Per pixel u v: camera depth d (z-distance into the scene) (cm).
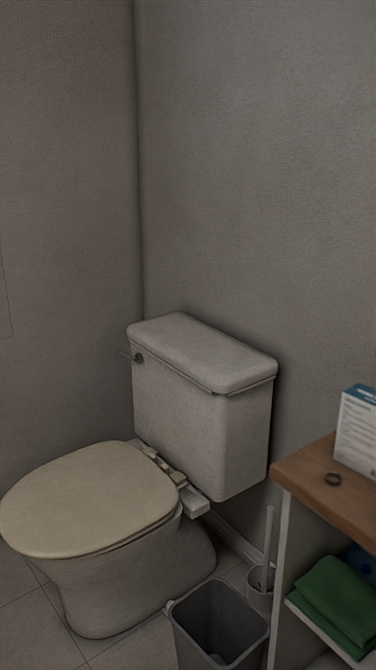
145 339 150.8
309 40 110.1
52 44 144.0
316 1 106.6
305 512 106.6
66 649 149.6
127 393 200.6
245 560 177.1
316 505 89.2
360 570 119.0
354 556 122.6
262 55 120.7
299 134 118.0
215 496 143.4
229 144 136.2
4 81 139.9
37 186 154.3
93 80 153.8
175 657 147.5
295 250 127.3
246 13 121.4
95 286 176.9
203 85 138.5
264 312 141.4
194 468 147.9
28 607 161.7
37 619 158.0
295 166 121.1
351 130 107.5
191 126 146.3
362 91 103.5
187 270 164.5
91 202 166.1
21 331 166.4
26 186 152.4
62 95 150.0
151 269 181.0
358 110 105.2
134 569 142.5
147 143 164.7
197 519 194.6
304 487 91.1
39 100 146.7
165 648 149.9
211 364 136.4
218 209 145.9
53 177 156.2
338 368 125.8
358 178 108.9
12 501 139.4
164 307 180.4
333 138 111.3
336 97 108.3
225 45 128.9
